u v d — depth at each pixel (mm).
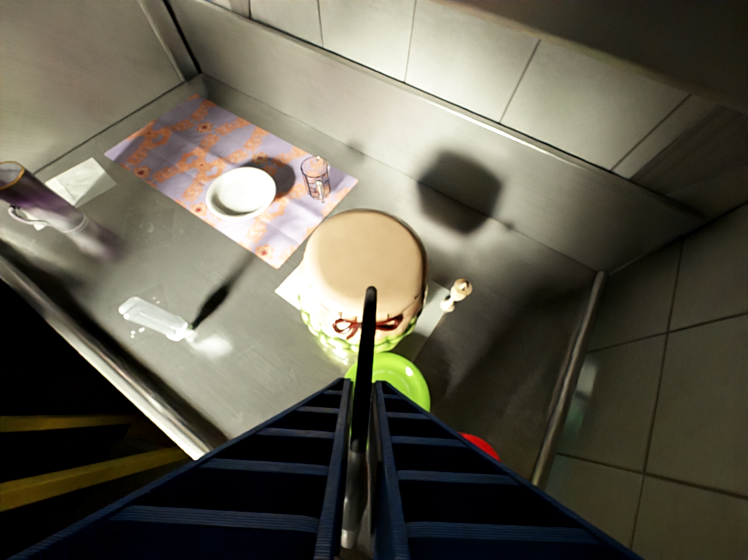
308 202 655
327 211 648
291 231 619
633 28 78
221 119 769
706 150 378
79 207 626
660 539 276
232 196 630
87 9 600
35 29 555
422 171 668
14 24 531
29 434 1155
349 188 680
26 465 1110
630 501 323
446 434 65
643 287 505
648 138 409
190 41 776
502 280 590
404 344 523
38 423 732
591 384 490
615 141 434
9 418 673
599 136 441
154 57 743
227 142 731
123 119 758
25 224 601
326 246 358
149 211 629
